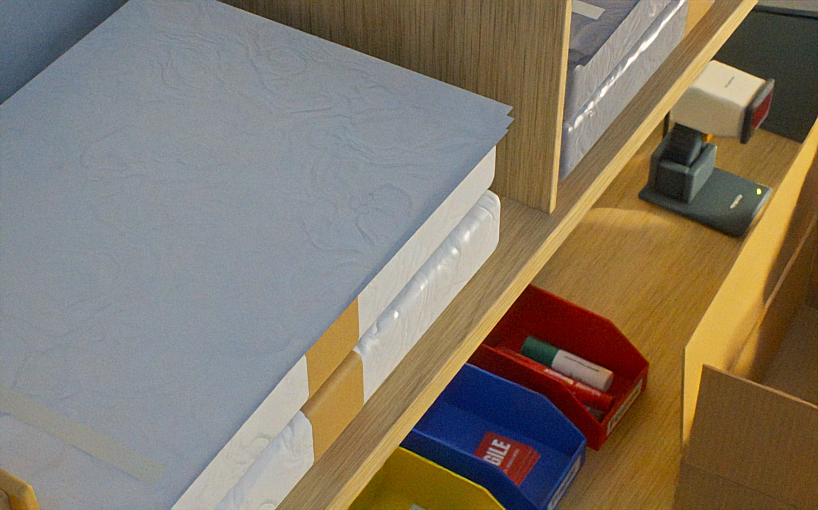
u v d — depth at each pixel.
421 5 0.924
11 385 0.745
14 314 0.778
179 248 0.810
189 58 0.925
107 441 0.720
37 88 0.906
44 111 0.890
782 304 1.638
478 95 0.901
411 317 0.868
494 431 1.647
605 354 1.696
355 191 0.842
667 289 1.801
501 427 1.651
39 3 0.941
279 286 0.791
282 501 0.817
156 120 0.885
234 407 0.735
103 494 0.700
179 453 0.716
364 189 0.843
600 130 1.012
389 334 0.850
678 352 1.732
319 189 0.843
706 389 1.340
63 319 0.775
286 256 0.807
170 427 0.726
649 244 1.854
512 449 1.626
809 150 1.542
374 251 0.810
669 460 1.625
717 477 1.412
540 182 0.960
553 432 1.614
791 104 1.954
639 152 1.972
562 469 1.612
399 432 0.861
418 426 1.631
